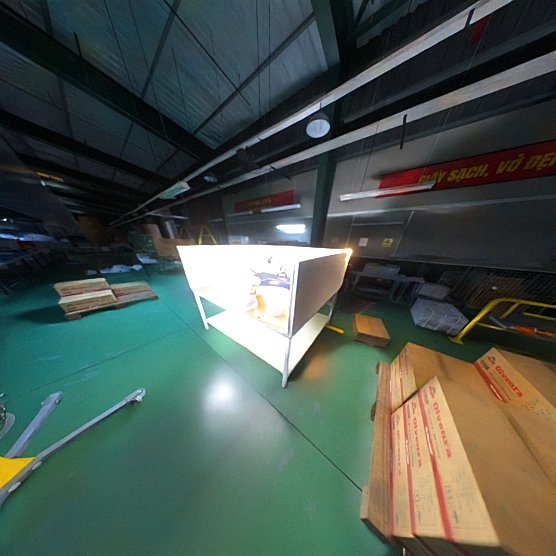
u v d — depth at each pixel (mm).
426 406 663
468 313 2682
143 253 5487
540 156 2132
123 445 862
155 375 1303
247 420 999
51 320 2081
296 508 676
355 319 2063
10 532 603
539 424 504
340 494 717
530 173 2225
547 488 369
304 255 1982
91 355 1498
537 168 2178
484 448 439
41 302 2613
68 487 714
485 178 2475
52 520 630
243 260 2134
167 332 1895
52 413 1005
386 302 3071
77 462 793
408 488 573
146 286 3000
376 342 1711
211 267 1751
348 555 578
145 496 695
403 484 609
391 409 980
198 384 1234
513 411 541
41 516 639
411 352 1058
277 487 732
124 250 5334
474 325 1808
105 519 636
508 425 497
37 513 645
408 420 752
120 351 1561
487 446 444
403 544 539
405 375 979
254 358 1522
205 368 1388
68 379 1244
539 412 590
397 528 550
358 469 798
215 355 1546
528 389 651
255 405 1091
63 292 2205
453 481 428
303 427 970
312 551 583
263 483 742
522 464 409
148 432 923
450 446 479
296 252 2041
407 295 3529
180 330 1943
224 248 1811
